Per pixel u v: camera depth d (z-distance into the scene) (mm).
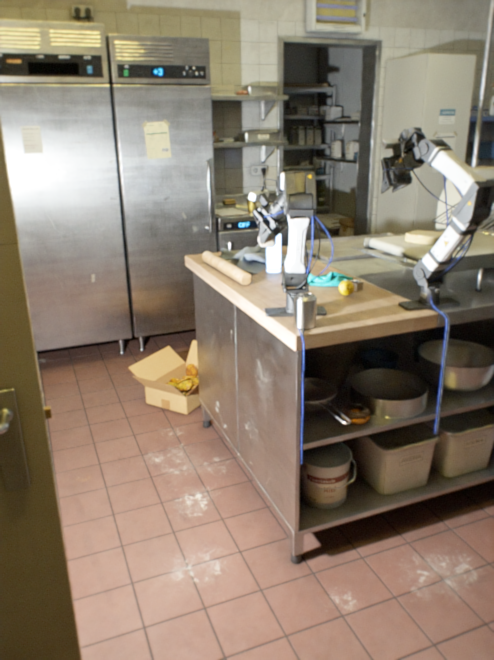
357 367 2449
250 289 2161
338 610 1856
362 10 4371
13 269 907
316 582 1968
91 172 3423
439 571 2008
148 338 4236
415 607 1861
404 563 2047
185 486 2499
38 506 1052
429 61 4234
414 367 2440
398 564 2042
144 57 3340
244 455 2371
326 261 2578
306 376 2369
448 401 2141
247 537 2186
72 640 1172
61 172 3362
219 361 2520
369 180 4974
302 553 2101
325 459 2063
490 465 2337
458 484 2219
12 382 964
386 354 2442
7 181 865
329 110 5976
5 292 915
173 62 3407
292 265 1801
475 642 1733
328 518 2039
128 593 1933
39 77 3173
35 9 3680
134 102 3392
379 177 4996
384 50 4655
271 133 4299
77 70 3229
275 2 4223
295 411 1816
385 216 4993
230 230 3903
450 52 4884
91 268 3600
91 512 2341
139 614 1850
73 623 1159
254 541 2164
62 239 3481
